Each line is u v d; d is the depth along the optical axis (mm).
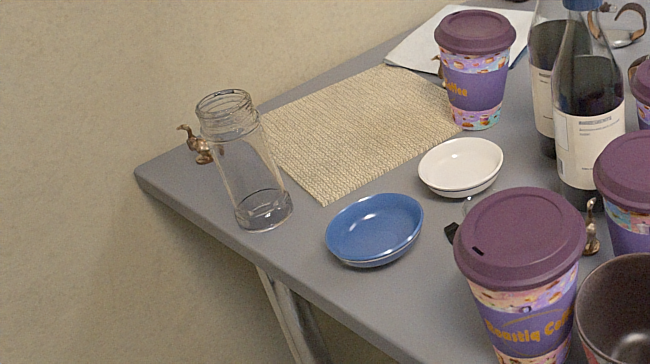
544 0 1012
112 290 682
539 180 621
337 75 822
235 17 723
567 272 390
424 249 546
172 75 681
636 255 436
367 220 562
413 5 942
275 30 767
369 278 520
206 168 658
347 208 553
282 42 779
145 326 721
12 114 573
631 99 744
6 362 615
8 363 617
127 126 656
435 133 691
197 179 643
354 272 526
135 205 681
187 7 677
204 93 714
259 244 559
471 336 467
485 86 663
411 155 658
